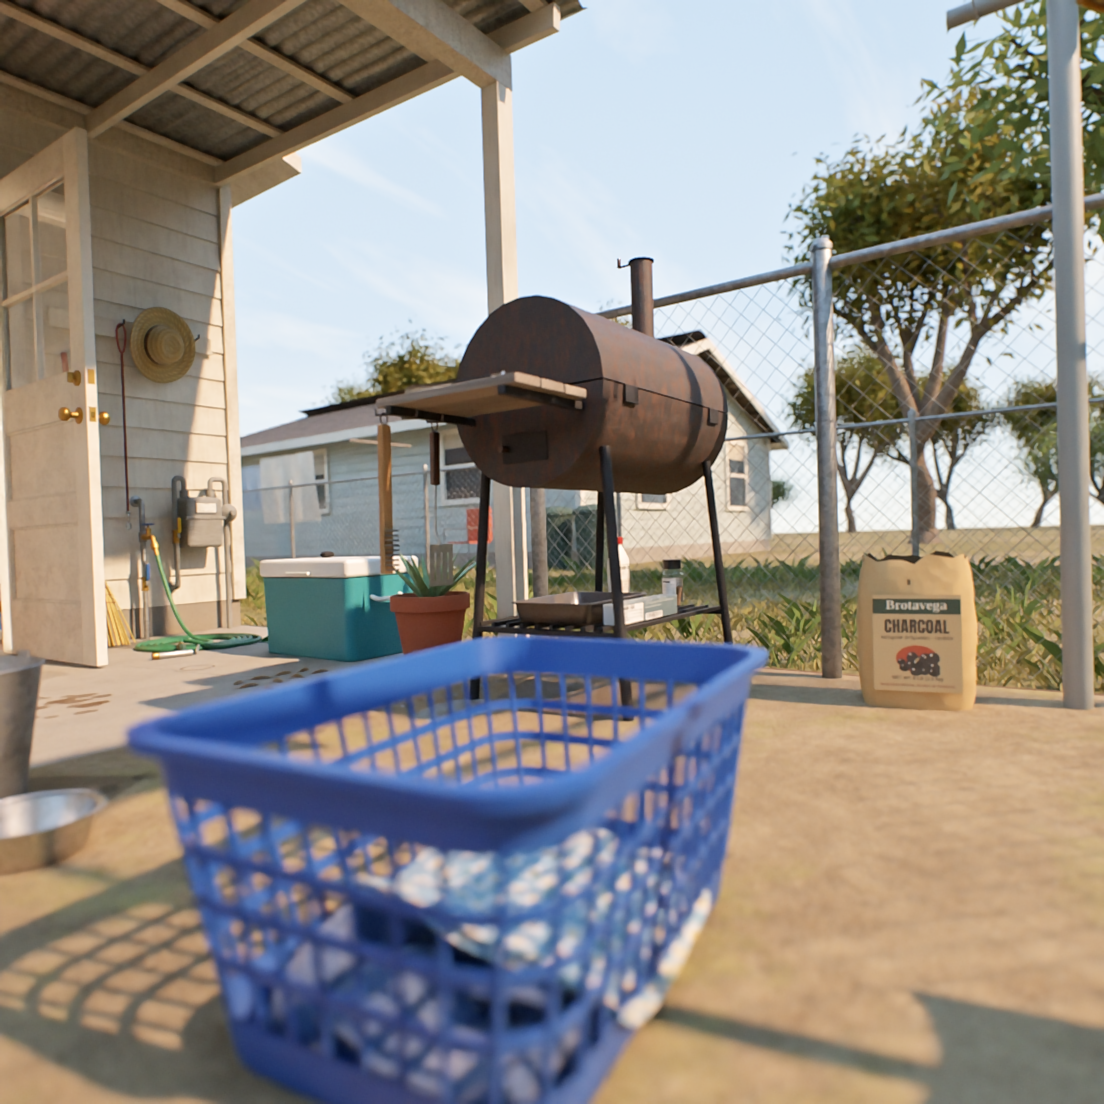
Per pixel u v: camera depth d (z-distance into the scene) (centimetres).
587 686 106.4
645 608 193.5
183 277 392.8
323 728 178.1
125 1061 64.2
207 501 386.2
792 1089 58.7
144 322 367.5
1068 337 171.9
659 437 198.7
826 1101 57.3
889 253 206.6
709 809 79.7
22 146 333.7
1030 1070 59.8
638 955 63.9
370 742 88.1
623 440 186.1
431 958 70.9
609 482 178.7
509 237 284.5
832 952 77.5
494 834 46.7
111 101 334.0
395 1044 62.3
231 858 57.9
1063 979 71.5
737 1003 69.6
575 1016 52.8
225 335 408.9
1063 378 173.0
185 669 271.4
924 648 176.3
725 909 87.0
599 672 105.9
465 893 77.5
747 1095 58.2
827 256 215.6
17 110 329.1
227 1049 65.4
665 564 228.8
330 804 51.9
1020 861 96.8
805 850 102.3
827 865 97.5
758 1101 57.5
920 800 119.4
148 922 88.1
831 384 216.2
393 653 292.4
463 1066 61.1
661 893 67.1
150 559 377.1
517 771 108.9
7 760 123.4
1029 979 71.7
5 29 292.0
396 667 94.2
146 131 365.7
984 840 103.5
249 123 356.1
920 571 177.8
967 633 174.9
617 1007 60.8
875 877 93.7
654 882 81.0
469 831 46.8
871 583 183.0
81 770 149.9
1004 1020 65.9
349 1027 62.4
